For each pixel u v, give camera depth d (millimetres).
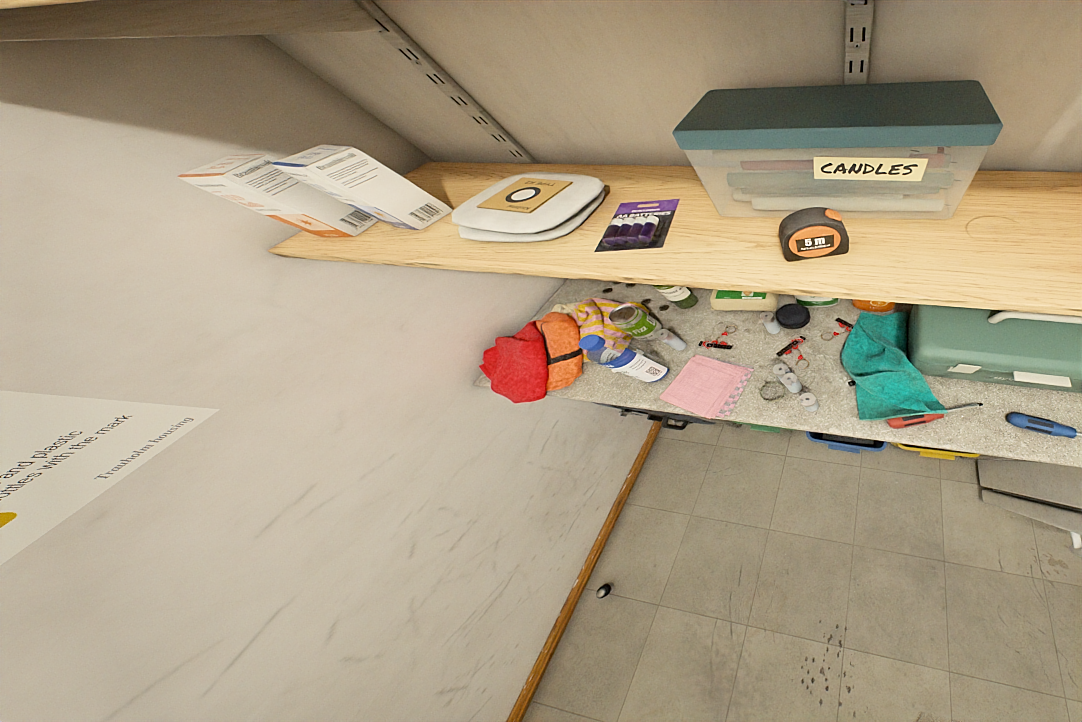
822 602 1052
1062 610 1005
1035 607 1013
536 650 969
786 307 735
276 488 479
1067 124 392
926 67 356
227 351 427
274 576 488
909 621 1011
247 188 367
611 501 1211
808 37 345
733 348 723
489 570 801
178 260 389
